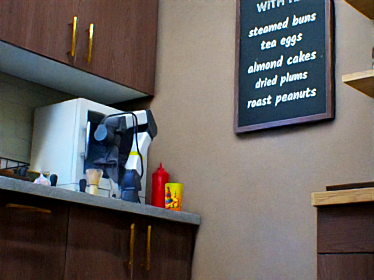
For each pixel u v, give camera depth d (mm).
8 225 2351
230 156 3026
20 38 2815
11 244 2351
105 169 2773
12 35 2787
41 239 2447
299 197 2768
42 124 3120
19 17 2824
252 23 3066
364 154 2628
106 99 3468
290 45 2914
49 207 2491
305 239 2713
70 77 3158
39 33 2892
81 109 2985
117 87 3275
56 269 2480
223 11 3220
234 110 3022
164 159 3268
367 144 2628
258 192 2896
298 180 2786
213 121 3126
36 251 2424
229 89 3105
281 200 2818
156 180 3128
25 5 2855
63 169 2967
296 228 2748
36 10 2895
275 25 2983
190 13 3351
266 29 3010
